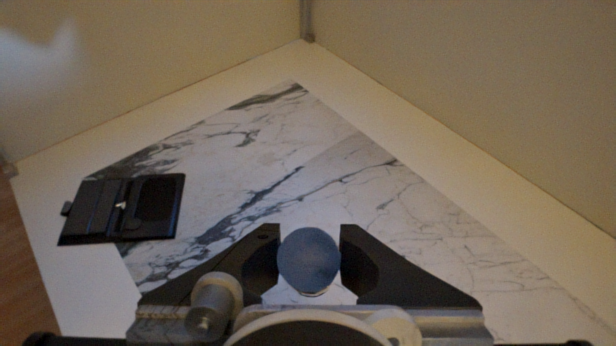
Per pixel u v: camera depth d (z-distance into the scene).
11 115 0.619
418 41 0.679
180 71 0.783
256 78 0.834
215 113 0.756
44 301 1.229
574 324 0.477
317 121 0.738
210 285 0.111
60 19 0.580
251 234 0.178
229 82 0.825
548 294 0.504
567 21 0.469
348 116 0.748
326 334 0.082
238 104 0.773
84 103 0.691
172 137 0.710
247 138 0.707
